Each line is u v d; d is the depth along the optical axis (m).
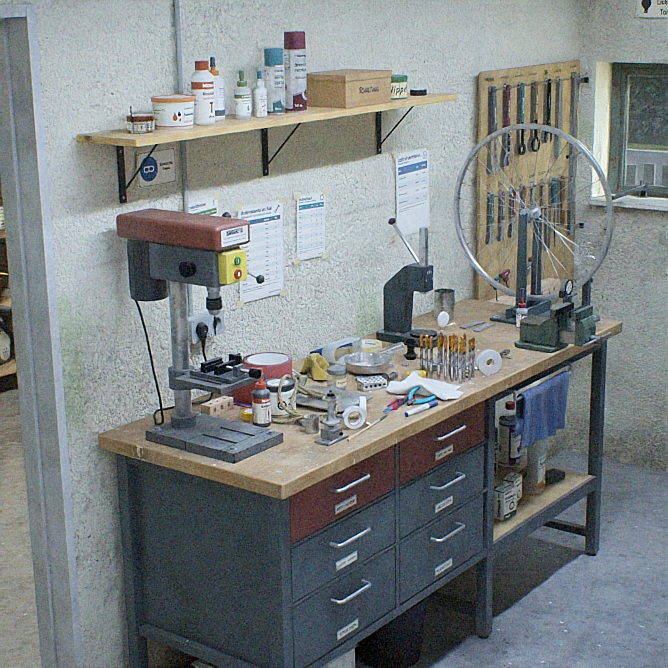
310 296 4.285
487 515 4.163
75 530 3.592
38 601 3.703
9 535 5.160
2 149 3.369
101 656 3.745
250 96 3.909
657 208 5.434
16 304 3.472
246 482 3.279
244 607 3.475
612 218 4.472
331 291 4.374
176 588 3.625
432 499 3.872
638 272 5.584
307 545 3.397
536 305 4.720
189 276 3.341
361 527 3.581
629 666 4.099
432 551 3.916
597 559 4.858
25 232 3.385
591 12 5.458
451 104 4.801
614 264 5.645
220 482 3.392
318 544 3.436
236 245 3.327
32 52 3.233
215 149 3.821
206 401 3.843
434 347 4.375
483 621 4.264
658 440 5.700
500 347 4.372
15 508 5.428
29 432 3.539
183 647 3.619
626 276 5.623
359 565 3.608
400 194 4.607
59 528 3.570
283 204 4.107
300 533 3.365
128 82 3.508
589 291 4.643
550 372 4.379
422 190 4.716
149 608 3.715
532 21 5.187
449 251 4.936
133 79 3.521
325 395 3.479
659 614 4.430
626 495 5.455
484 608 4.250
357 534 3.522
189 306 3.801
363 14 4.297
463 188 4.953
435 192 4.800
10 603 4.589
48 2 3.255
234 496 3.406
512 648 4.221
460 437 3.952
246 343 4.060
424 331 4.434
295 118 3.737
